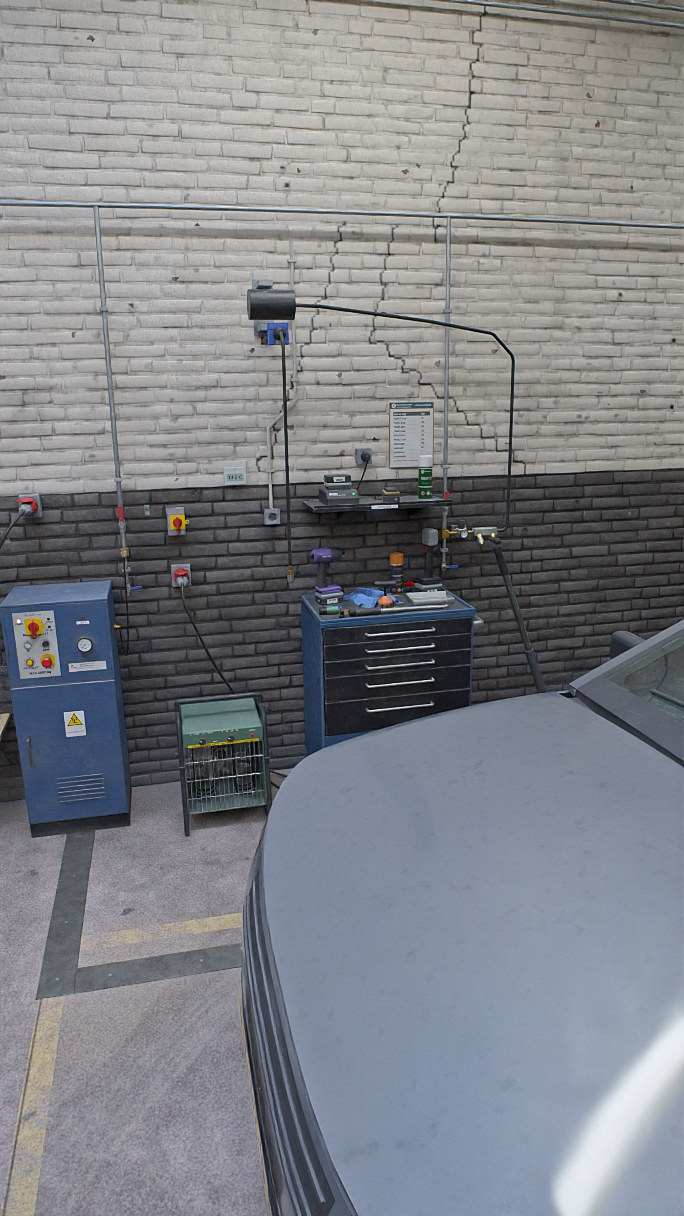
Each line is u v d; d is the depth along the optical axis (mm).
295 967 1551
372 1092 1236
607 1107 1097
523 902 1525
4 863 3202
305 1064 1328
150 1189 1849
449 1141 1119
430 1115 1168
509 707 2346
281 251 3366
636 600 4212
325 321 3481
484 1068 1214
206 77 3131
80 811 3393
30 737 3261
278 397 3518
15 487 3362
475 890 1595
